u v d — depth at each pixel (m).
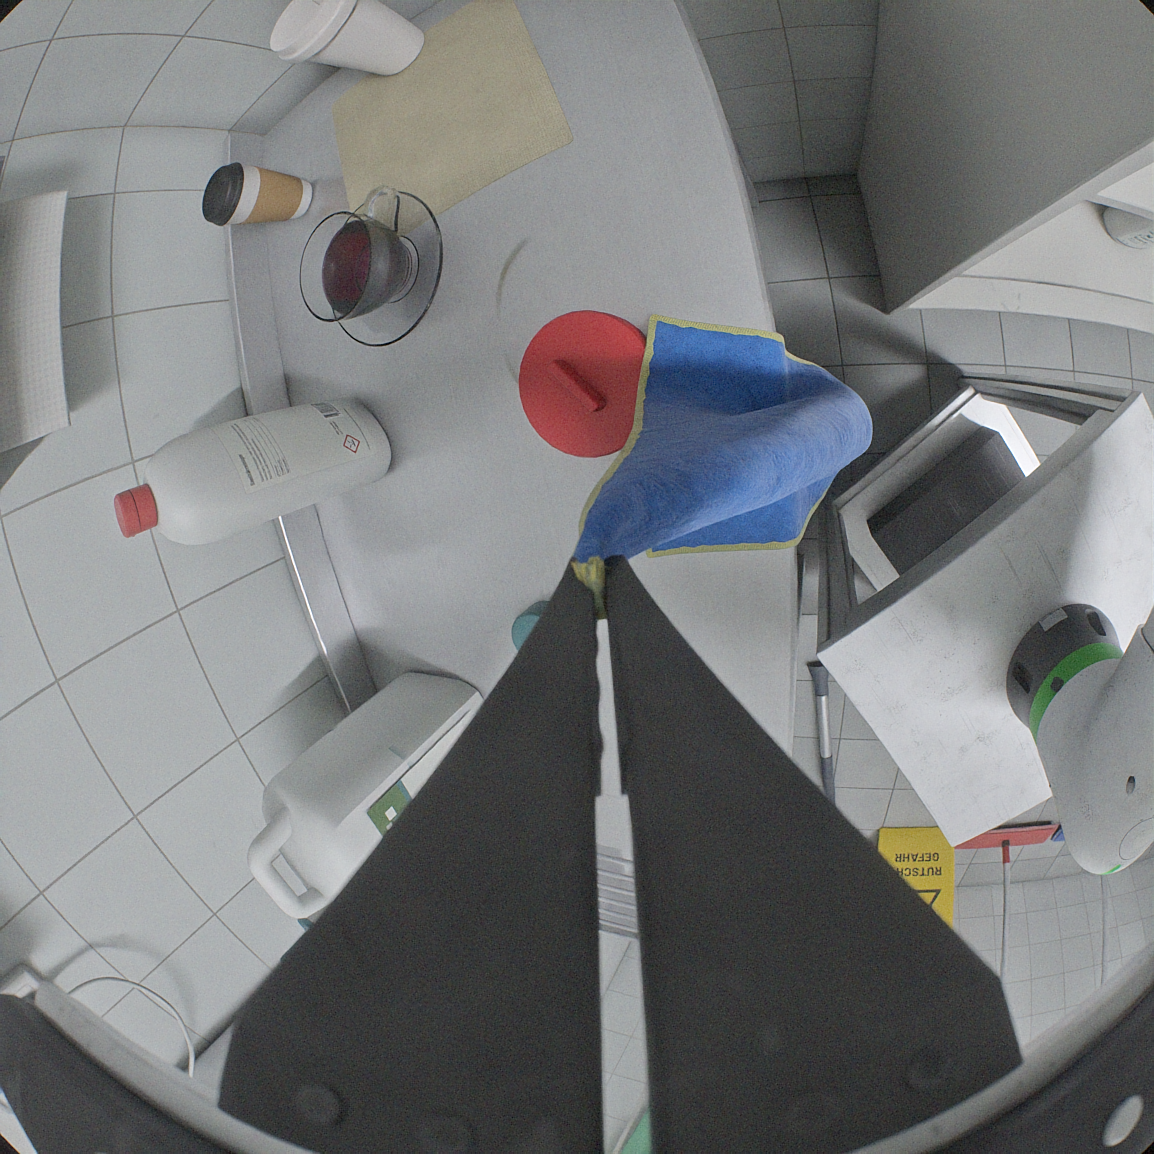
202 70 0.189
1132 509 0.276
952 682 0.435
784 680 0.357
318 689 0.535
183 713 0.377
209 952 0.336
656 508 0.125
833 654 0.488
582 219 0.285
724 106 0.514
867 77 0.362
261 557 0.470
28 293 0.159
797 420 0.190
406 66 0.261
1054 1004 0.606
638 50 0.209
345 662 0.552
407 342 0.381
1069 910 0.888
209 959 0.332
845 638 0.476
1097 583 0.320
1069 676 0.294
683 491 0.132
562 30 0.215
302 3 0.147
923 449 0.806
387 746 0.410
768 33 0.309
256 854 0.306
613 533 0.110
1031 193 0.166
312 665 0.529
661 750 0.061
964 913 1.145
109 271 0.259
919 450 0.811
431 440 0.409
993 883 1.187
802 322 0.939
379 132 0.304
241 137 0.323
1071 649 0.311
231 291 0.386
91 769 0.276
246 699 0.446
